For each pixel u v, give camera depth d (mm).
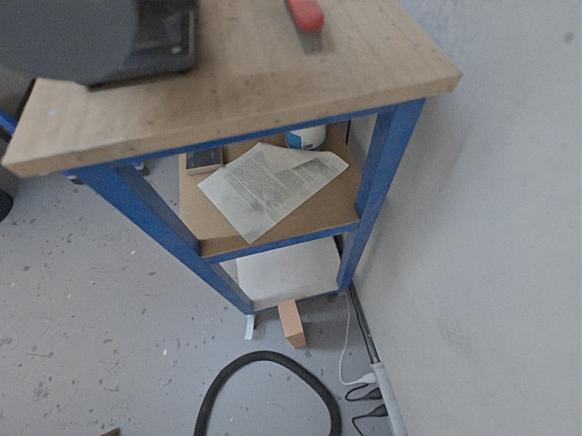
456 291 433
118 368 1086
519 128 267
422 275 534
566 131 227
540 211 265
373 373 971
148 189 374
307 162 636
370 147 421
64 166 241
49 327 1177
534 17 231
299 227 552
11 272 1316
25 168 233
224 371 1031
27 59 170
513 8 247
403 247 590
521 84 255
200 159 629
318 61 278
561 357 278
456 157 364
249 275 1058
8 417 1019
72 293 1249
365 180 476
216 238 548
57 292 1255
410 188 503
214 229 558
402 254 604
